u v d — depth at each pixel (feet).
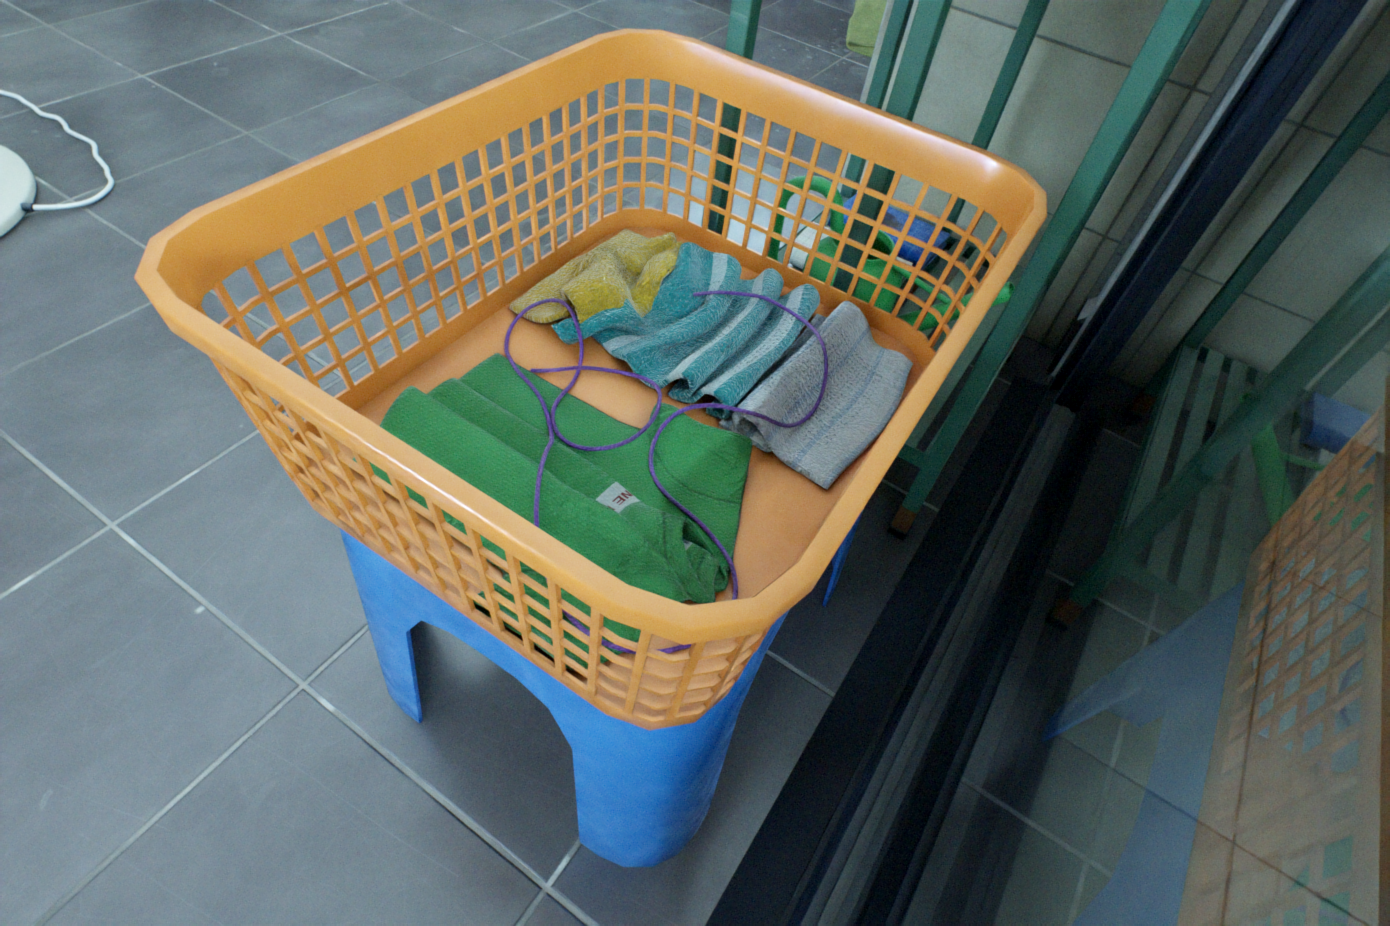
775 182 2.130
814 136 1.999
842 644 2.669
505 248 3.921
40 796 2.072
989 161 1.807
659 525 1.550
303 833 2.090
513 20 5.807
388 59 5.139
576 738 1.703
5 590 2.432
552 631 1.213
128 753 2.167
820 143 2.000
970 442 3.404
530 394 1.853
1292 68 2.100
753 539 1.675
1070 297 3.705
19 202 3.598
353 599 2.555
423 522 1.601
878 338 2.187
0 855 1.975
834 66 5.971
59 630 2.370
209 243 1.323
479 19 5.744
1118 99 1.728
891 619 2.751
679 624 0.907
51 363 3.063
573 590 0.953
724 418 1.870
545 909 2.043
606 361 1.989
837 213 2.648
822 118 1.962
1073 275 3.633
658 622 0.911
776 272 2.184
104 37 4.869
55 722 2.197
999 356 2.282
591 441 1.777
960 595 2.461
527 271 2.108
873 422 1.932
